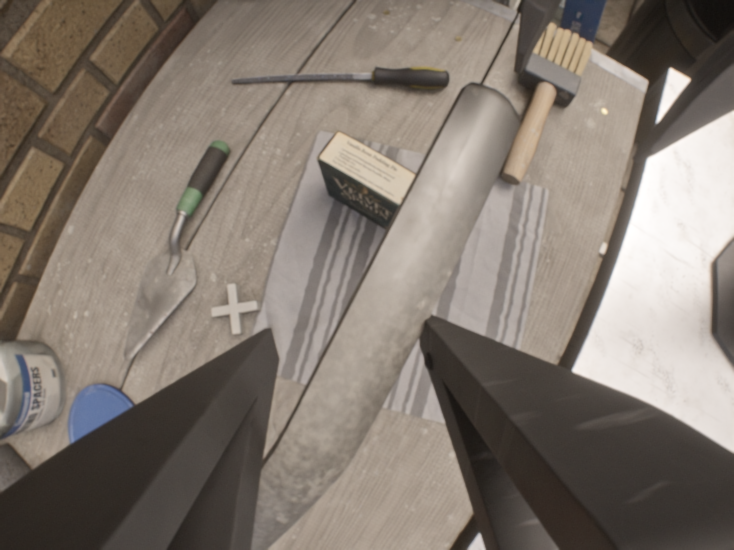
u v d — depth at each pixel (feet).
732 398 1.182
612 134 1.423
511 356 0.220
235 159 1.481
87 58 1.266
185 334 1.384
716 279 1.236
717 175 1.322
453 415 0.256
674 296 1.259
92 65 1.305
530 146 1.330
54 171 1.374
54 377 1.307
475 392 0.206
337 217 1.417
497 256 1.367
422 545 1.225
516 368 0.206
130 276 1.431
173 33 1.607
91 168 1.584
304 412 0.277
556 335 1.318
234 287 1.352
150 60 1.578
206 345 1.375
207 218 1.448
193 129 1.515
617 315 1.264
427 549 1.221
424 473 1.270
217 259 1.421
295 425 0.276
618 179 1.393
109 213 1.481
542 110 1.354
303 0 1.599
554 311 1.331
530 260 1.359
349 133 1.470
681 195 1.317
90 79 1.322
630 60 3.293
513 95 1.466
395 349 0.288
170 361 1.372
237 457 0.240
